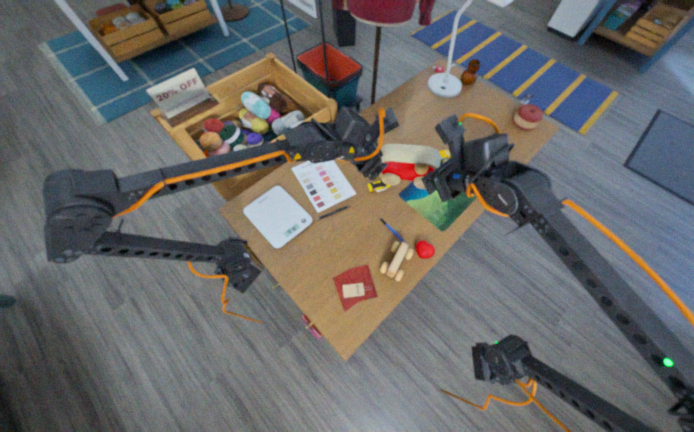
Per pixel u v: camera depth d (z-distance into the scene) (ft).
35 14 9.295
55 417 4.285
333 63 7.163
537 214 1.310
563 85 8.412
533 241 5.952
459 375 4.727
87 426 4.246
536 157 7.060
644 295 5.478
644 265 1.138
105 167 6.493
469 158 1.629
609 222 6.233
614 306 1.180
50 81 7.797
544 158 7.053
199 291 5.240
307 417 4.386
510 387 4.668
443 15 10.055
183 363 4.679
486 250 5.819
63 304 5.055
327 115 4.376
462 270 5.599
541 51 9.230
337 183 3.499
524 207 1.366
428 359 4.826
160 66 8.227
